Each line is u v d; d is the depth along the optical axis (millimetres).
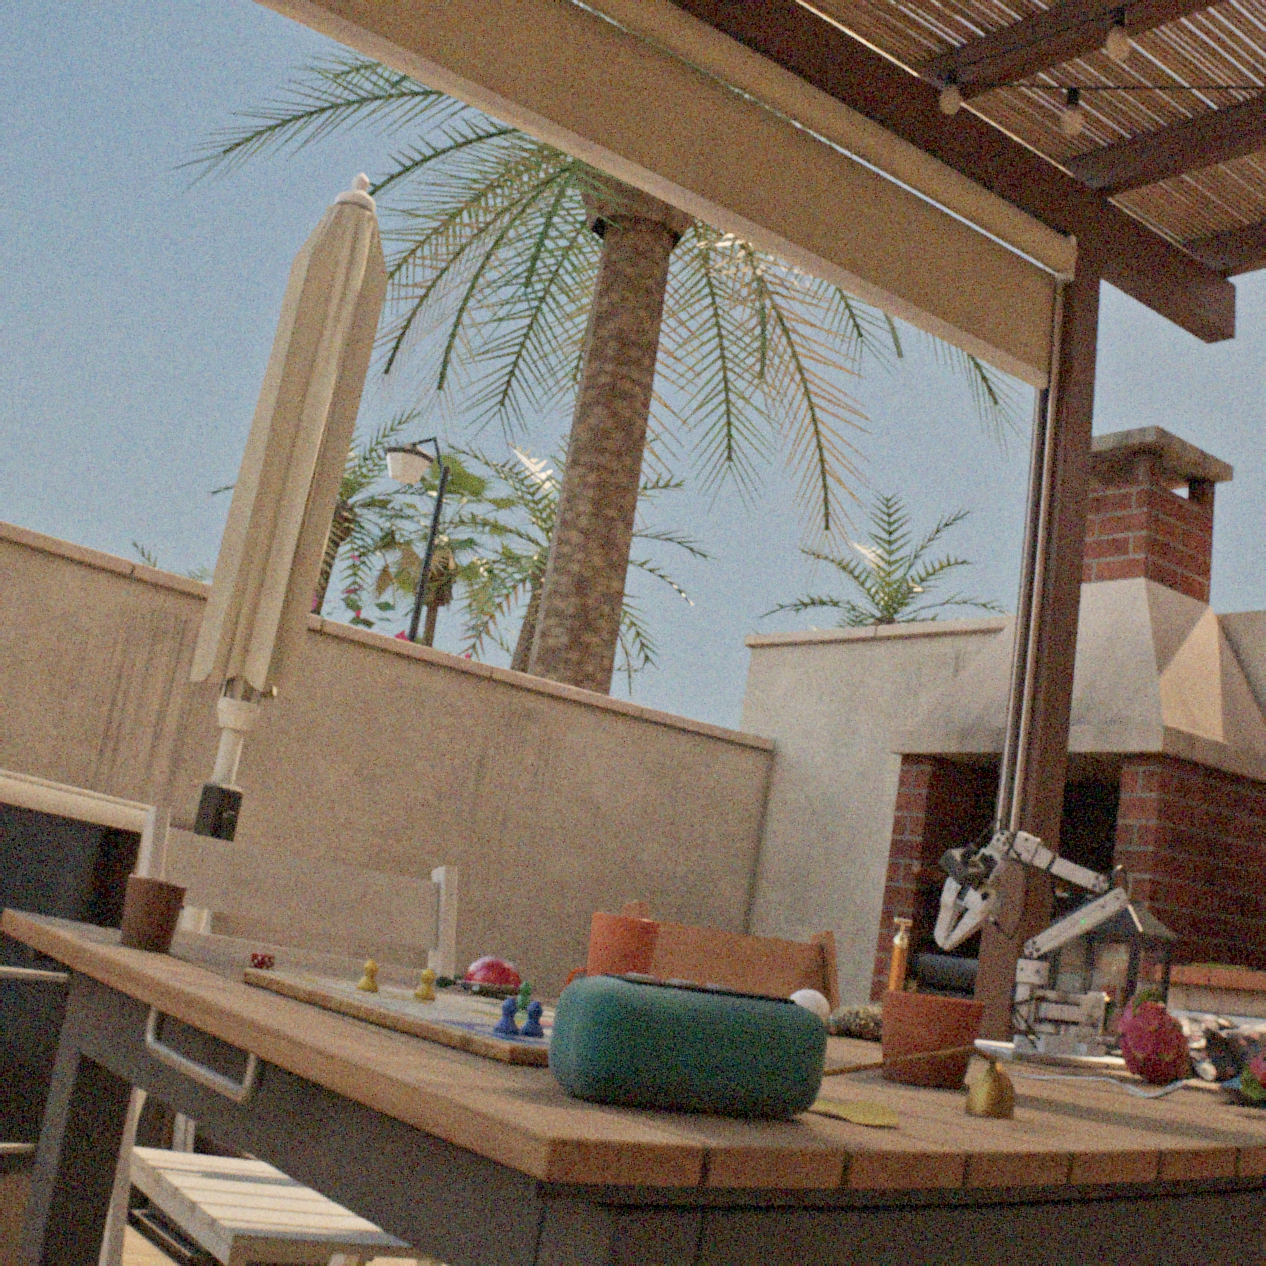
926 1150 813
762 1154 745
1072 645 2911
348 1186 912
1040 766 2796
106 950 1189
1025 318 3059
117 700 4202
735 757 5448
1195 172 3309
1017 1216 886
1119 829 3622
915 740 4217
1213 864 3662
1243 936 3696
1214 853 3672
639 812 5163
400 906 1950
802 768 5408
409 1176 866
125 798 4159
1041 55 2810
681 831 5250
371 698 4665
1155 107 3089
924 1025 1242
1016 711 2870
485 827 4809
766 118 2725
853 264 2787
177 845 1823
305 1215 1538
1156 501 4203
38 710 4066
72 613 4175
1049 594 2910
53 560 4171
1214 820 3693
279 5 2183
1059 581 2919
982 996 2699
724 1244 756
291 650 3479
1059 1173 871
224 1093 976
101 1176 1301
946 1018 1241
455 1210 821
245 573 3454
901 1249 826
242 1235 1401
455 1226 816
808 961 2344
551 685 5023
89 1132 1304
